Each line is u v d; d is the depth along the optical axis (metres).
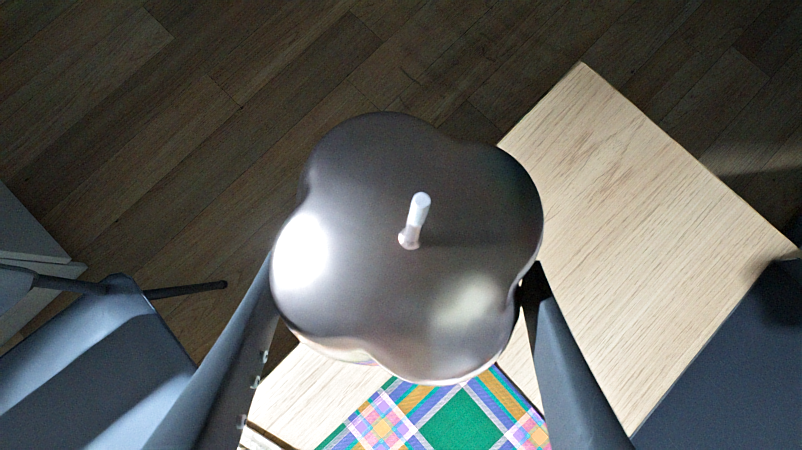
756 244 0.469
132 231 1.204
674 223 0.471
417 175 0.101
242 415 0.092
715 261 0.466
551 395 0.094
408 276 0.096
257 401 0.438
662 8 1.329
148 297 0.815
